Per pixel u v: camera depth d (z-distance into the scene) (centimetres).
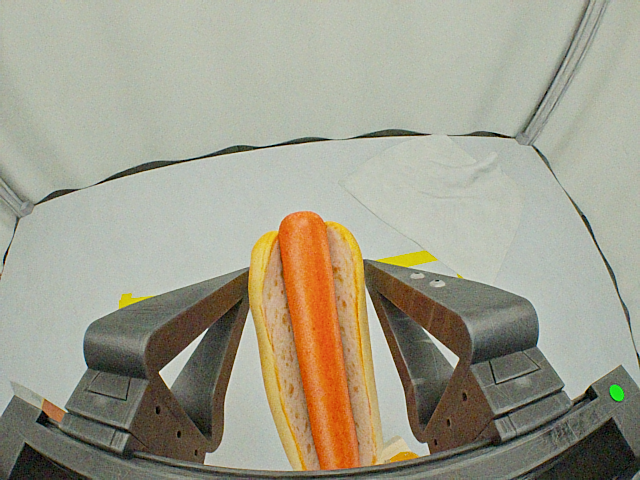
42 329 33.2
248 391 32.3
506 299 5.1
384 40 39.3
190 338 6.4
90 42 27.2
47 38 21.7
